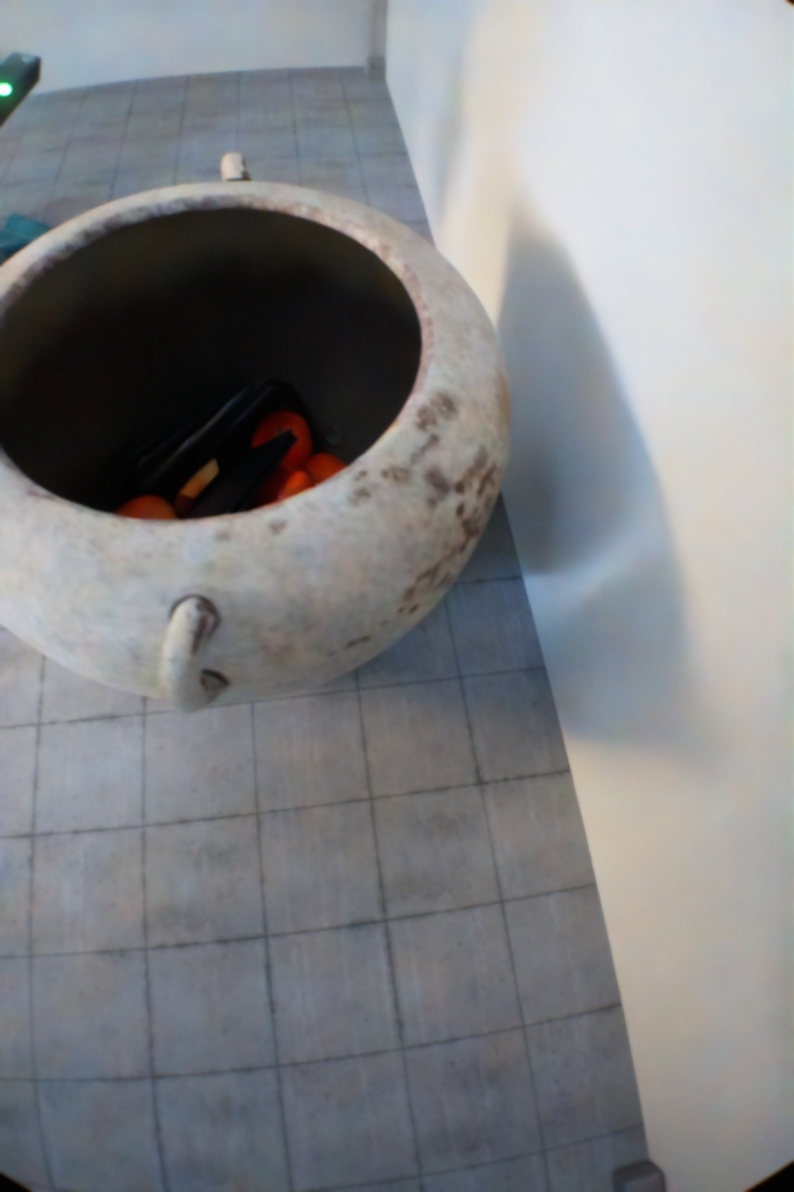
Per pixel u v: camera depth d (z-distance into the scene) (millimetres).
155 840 422
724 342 239
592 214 332
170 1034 369
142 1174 328
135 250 402
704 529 269
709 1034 283
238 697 310
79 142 792
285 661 274
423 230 726
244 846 424
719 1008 275
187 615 237
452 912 413
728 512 251
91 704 460
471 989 392
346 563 257
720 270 234
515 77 406
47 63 823
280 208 350
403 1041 376
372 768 452
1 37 758
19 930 388
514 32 392
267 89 872
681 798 306
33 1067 351
